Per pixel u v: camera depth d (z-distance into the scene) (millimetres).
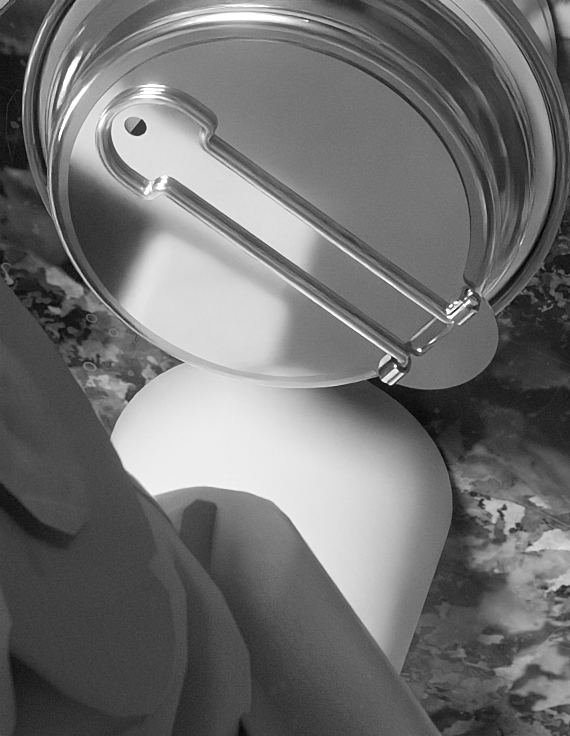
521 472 320
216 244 244
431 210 234
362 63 224
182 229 243
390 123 227
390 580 293
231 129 232
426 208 234
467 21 233
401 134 228
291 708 80
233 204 239
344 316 245
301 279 243
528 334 302
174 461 297
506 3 233
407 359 248
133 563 70
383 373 249
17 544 61
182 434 301
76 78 244
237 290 248
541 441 315
